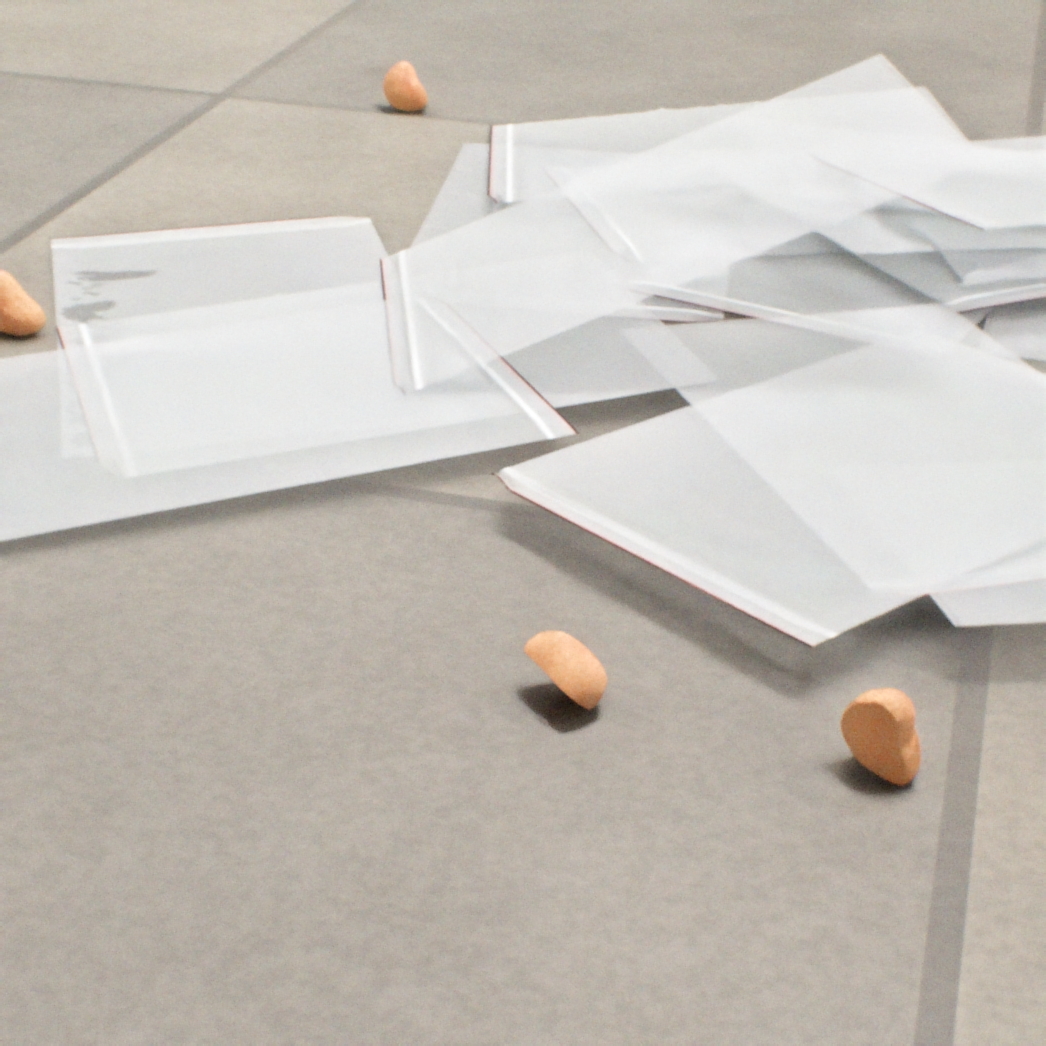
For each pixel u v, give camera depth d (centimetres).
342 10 90.3
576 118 76.1
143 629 41.9
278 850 35.3
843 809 36.9
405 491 47.9
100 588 43.4
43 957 32.6
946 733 39.2
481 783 37.3
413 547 45.4
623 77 81.5
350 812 36.4
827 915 34.2
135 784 37.0
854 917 34.1
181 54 82.8
